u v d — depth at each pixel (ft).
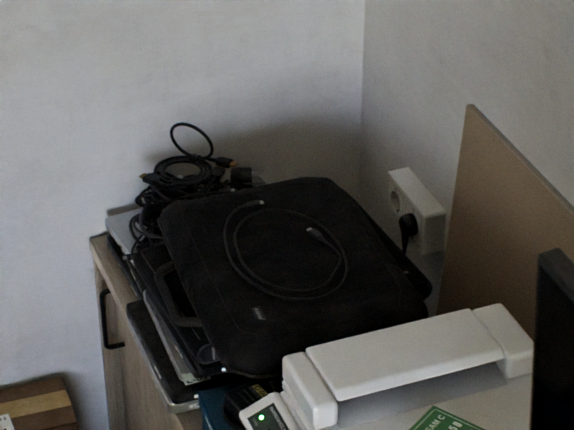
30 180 8.367
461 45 7.389
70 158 8.376
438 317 6.409
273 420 6.224
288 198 7.544
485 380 6.258
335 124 8.882
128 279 8.298
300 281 7.009
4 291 8.745
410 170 8.367
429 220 8.025
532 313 7.128
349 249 7.191
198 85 8.392
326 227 7.355
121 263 8.376
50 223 8.582
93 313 9.071
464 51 7.373
